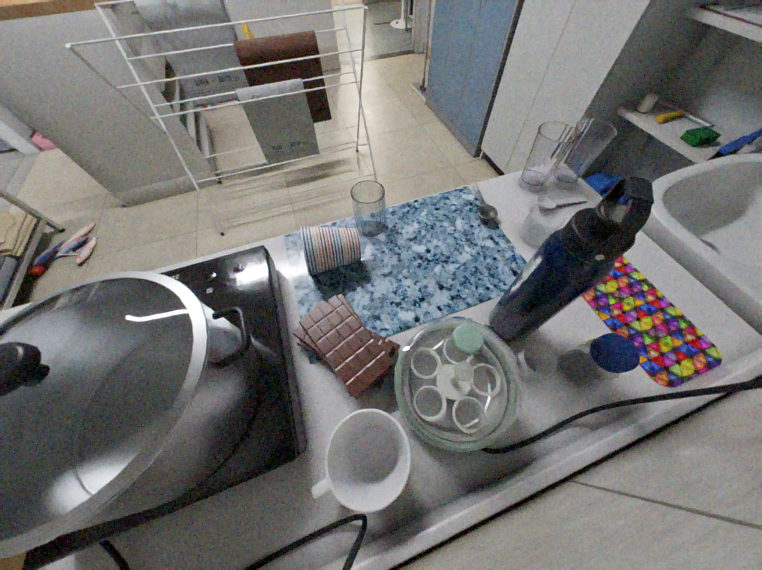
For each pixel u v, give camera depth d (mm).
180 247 1581
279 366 374
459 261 534
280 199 1788
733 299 491
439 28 1912
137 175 1640
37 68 1170
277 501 342
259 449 323
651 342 444
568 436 376
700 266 521
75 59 1192
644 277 510
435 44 2016
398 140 2130
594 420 386
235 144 2123
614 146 1448
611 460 312
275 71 1371
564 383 413
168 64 1822
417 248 552
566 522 229
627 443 321
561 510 251
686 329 455
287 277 519
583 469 321
